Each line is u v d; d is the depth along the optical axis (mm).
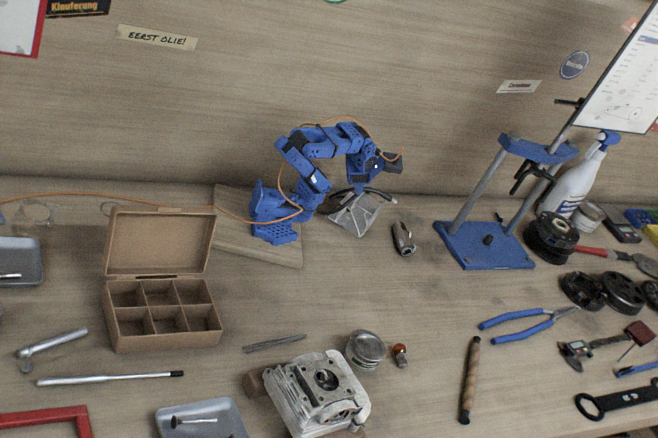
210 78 1269
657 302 1734
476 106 1579
